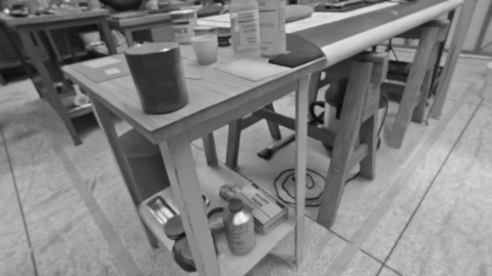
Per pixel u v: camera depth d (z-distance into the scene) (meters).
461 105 2.070
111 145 0.870
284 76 0.539
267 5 0.598
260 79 0.514
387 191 1.316
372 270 0.974
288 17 0.865
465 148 1.583
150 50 0.427
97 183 1.536
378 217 1.181
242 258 0.782
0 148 1.991
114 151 0.883
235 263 0.769
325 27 0.804
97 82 0.577
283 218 0.882
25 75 3.875
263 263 1.028
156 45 0.426
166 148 0.434
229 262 0.773
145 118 0.398
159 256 1.087
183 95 0.416
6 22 1.485
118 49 2.773
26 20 1.525
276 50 0.647
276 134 1.781
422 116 1.816
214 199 1.006
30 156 1.857
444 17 3.170
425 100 1.727
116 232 1.211
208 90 0.484
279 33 0.630
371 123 1.136
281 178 1.463
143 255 1.096
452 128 1.787
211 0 2.425
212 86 0.502
